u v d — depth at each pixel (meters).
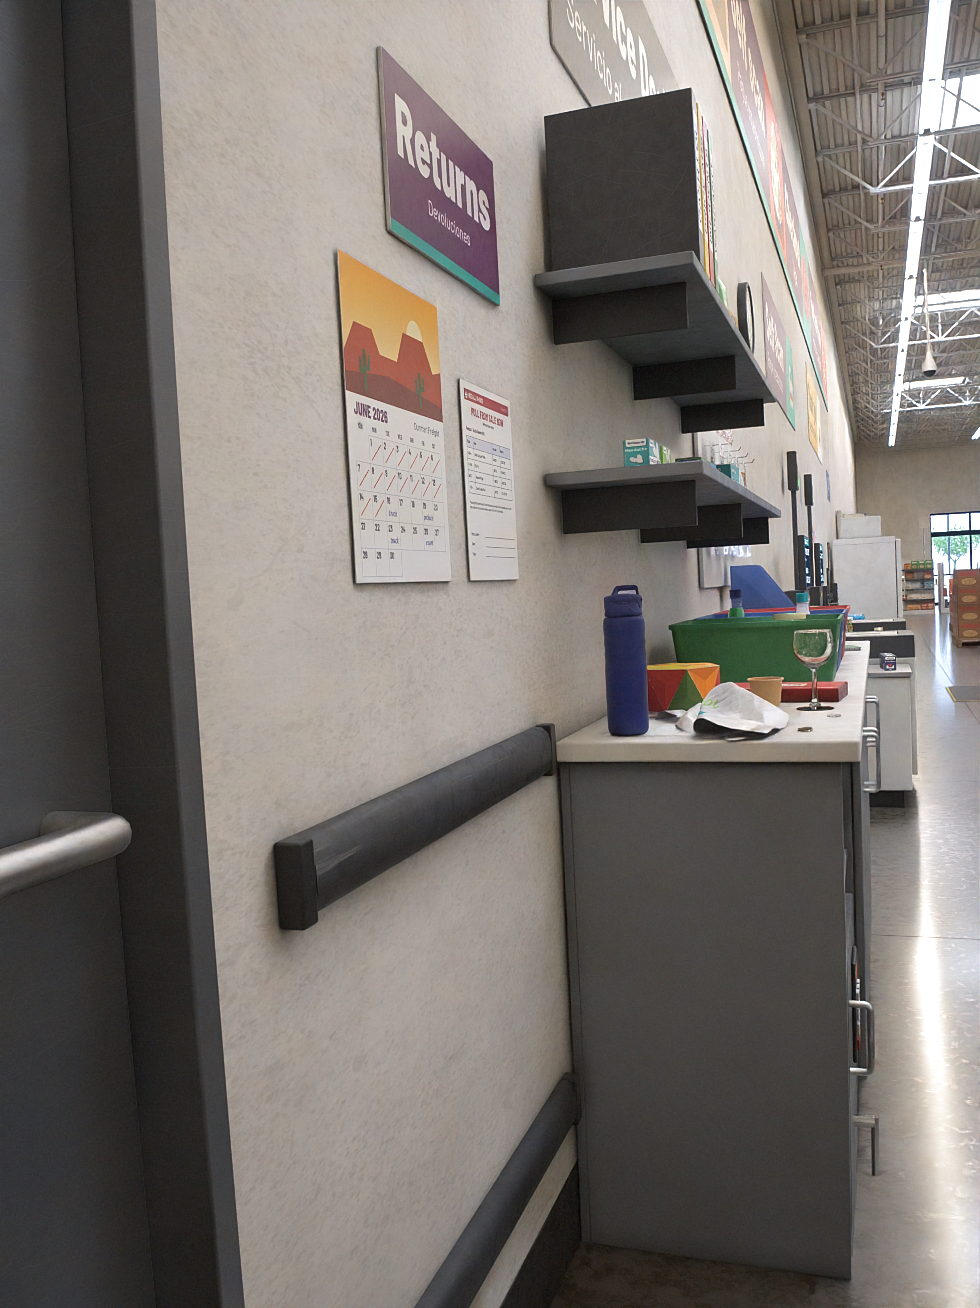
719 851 1.813
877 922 3.658
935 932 3.518
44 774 0.815
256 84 1.021
